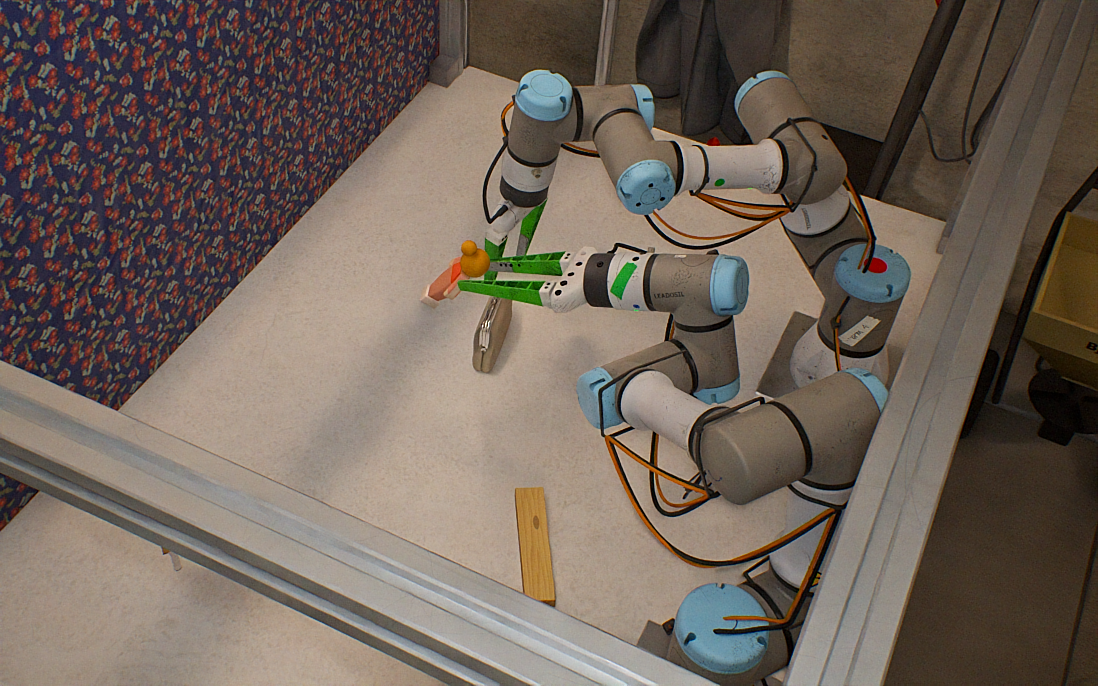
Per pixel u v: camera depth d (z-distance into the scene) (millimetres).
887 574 615
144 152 1497
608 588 1495
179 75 1507
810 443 1111
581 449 1636
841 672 588
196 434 1622
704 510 1580
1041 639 2392
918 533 632
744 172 1406
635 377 1262
